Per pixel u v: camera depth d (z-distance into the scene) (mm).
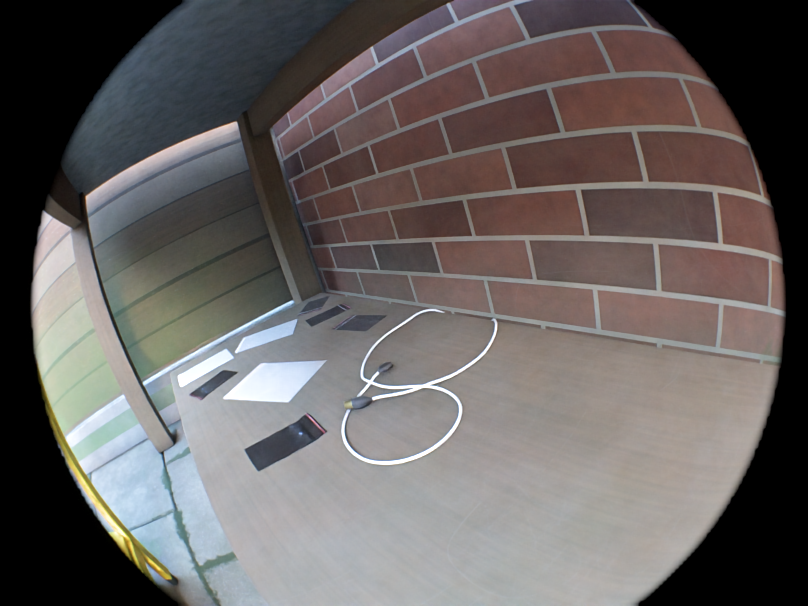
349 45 515
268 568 269
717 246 342
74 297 754
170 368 1008
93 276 700
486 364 521
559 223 541
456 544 268
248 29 417
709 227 343
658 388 346
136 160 775
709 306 382
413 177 738
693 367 343
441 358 574
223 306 1106
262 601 377
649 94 326
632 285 483
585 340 492
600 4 279
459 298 795
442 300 840
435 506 317
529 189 555
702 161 310
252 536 315
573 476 294
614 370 409
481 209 648
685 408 297
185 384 765
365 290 1079
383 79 665
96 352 824
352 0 447
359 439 446
